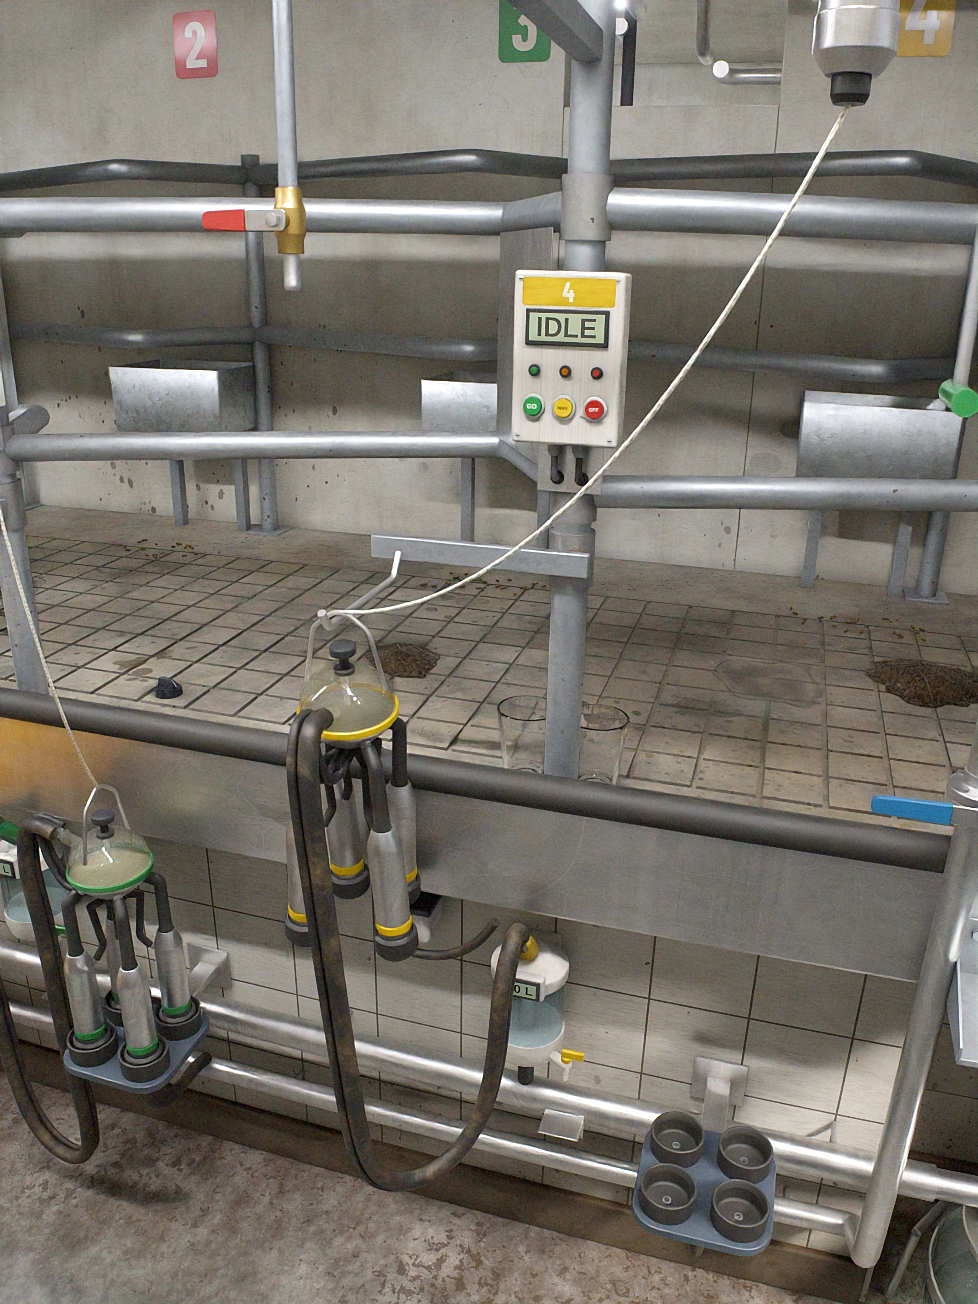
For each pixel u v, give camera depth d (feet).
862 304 7.520
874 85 6.988
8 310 9.682
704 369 8.023
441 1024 5.396
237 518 9.395
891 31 2.271
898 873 3.946
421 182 8.144
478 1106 4.490
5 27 8.680
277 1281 5.334
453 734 5.466
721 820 4.069
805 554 8.003
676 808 4.125
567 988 5.066
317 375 8.993
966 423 7.595
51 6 8.494
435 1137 5.434
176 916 5.695
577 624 4.235
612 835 4.262
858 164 6.284
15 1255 5.402
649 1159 4.456
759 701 5.952
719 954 4.737
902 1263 5.093
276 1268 5.408
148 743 4.831
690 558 8.594
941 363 6.959
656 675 6.302
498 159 6.968
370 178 8.250
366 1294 5.280
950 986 3.828
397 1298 5.263
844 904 4.061
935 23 6.740
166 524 9.638
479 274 8.272
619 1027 5.058
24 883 4.860
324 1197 5.858
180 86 8.426
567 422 3.749
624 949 4.883
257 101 8.288
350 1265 5.441
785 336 7.760
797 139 7.256
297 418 9.195
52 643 6.626
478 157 6.875
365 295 8.611
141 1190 5.853
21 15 8.599
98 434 4.863
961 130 6.929
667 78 18.085
